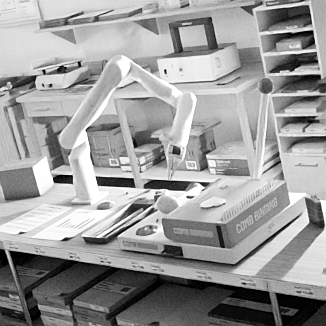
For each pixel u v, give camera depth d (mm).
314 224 2840
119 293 3336
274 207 2831
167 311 3157
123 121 5962
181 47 5737
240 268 2655
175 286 3349
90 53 6848
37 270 3780
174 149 3268
